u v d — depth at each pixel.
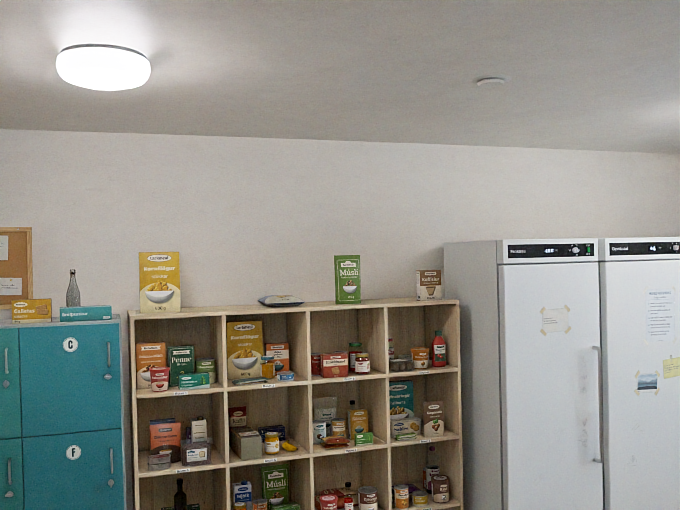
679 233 4.695
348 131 3.597
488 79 2.554
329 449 3.428
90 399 3.008
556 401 3.526
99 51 2.037
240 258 3.674
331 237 3.848
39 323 2.993
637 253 3.713
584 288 3.592
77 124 3.233
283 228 3.756
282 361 3.539
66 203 3.386
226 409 3.227
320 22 1.919
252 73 2.430
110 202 3.456
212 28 1.945
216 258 3.631
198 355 3.574
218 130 3.480
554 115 3.292
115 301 3.458
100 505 3.016
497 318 3.486
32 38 1.982
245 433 3.329
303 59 2.274
